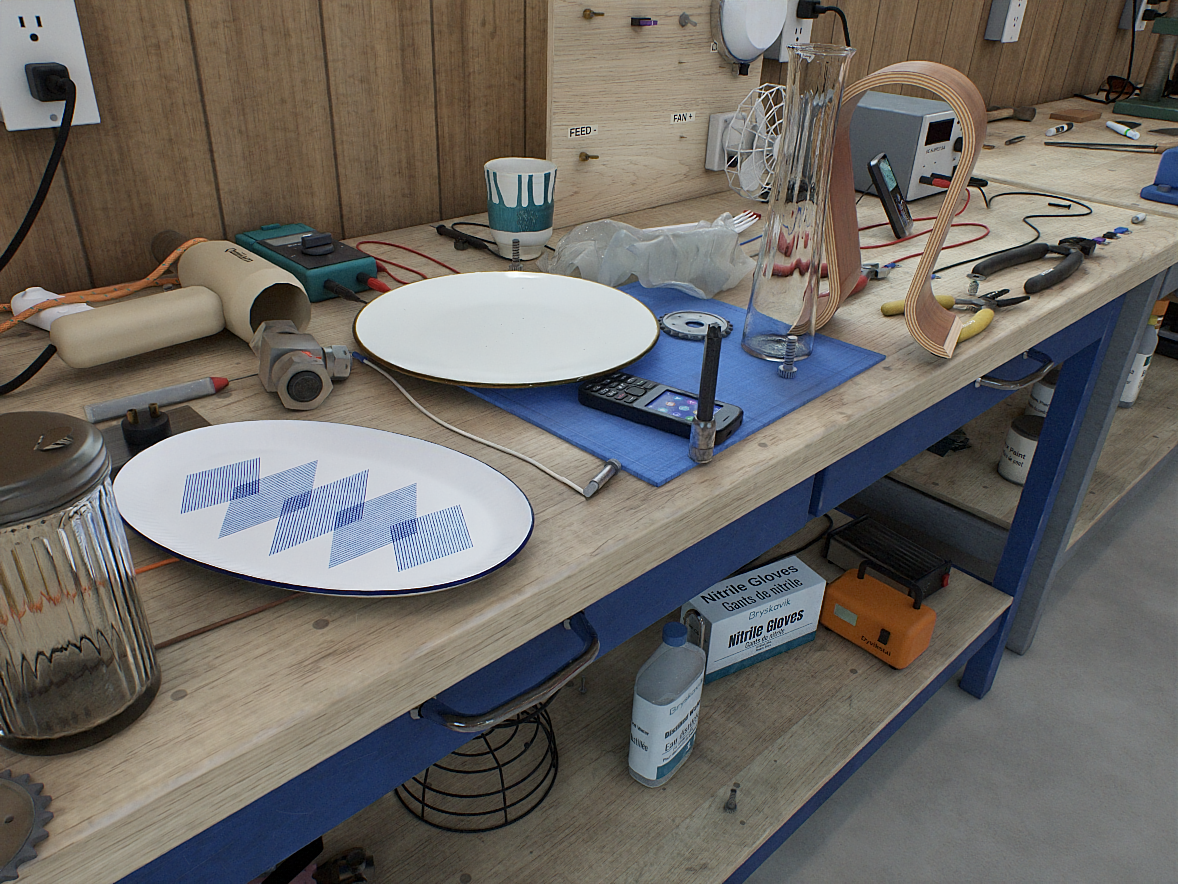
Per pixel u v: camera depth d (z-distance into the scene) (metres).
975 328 0.857
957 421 1.034
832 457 0.710
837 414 0.710
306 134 0.989
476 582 0.509
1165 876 1.381
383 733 0.549
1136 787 1.528
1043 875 1.375
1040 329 0.941
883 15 1.662
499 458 0.631
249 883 1.018
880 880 1.357
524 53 1.146
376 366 0.749
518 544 0.510
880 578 1.553
